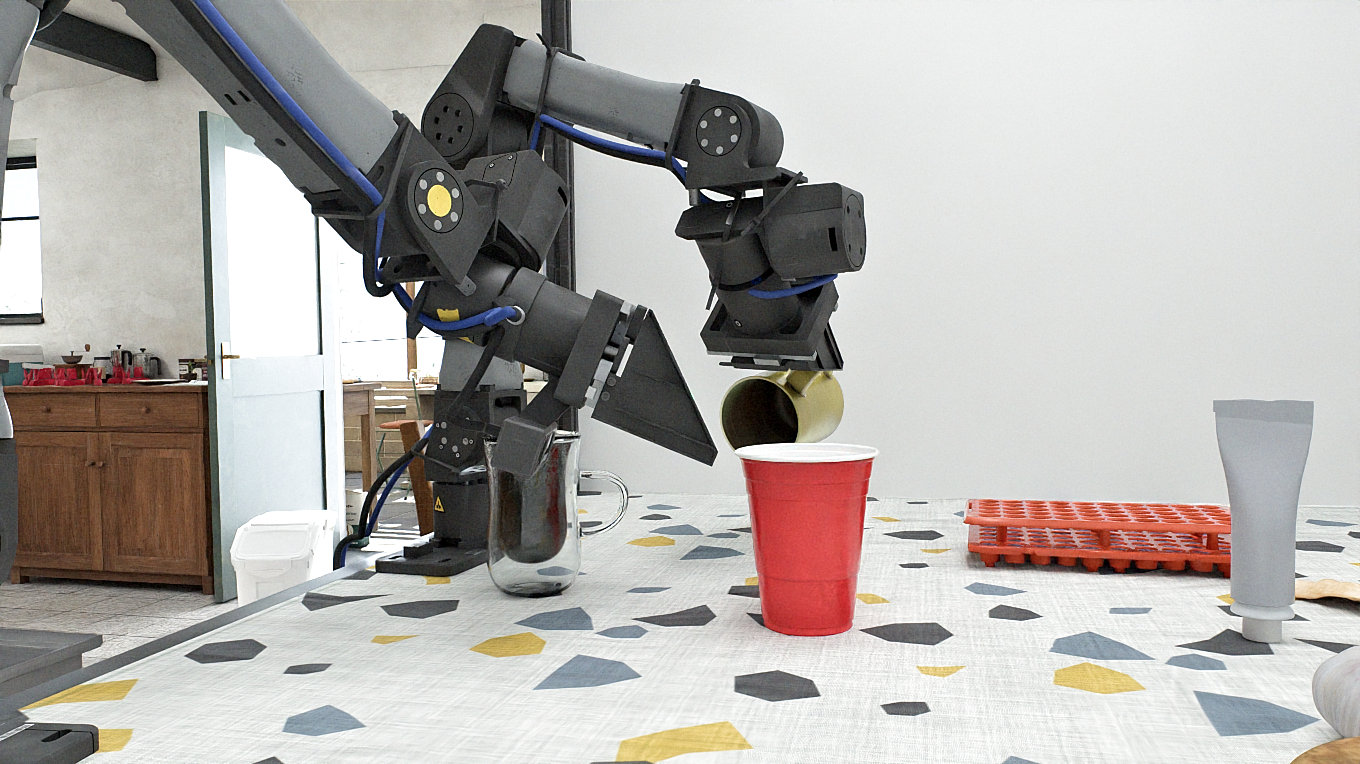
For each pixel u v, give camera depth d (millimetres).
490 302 643
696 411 626
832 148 1241
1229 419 639
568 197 705
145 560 4466
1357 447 1127
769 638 656
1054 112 1182
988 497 1218
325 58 545
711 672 590
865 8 1225
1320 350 1131
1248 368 1148
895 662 604
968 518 849
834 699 543
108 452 4488
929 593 768
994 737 488
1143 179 1164
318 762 469
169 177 4894
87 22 4482
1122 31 1162
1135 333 1173
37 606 4261
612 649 637
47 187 5070
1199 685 557
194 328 4896
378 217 566
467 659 621
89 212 5015
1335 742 319
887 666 597
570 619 708
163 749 487
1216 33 1140
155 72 4879
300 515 3524
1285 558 624
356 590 802
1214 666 589
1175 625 674
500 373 904
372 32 4549
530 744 487
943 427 1226
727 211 794
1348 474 1130
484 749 481
